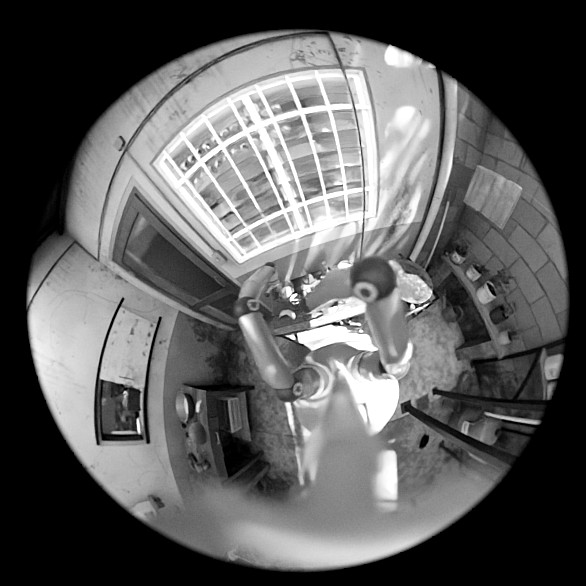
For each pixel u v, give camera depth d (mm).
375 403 361
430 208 482
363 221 655
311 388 391
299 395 346
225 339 1910
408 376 910
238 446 865
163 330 926
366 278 171
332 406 99
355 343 531
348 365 485
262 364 332
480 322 479
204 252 691
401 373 251
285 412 1155
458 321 831
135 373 444
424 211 540
